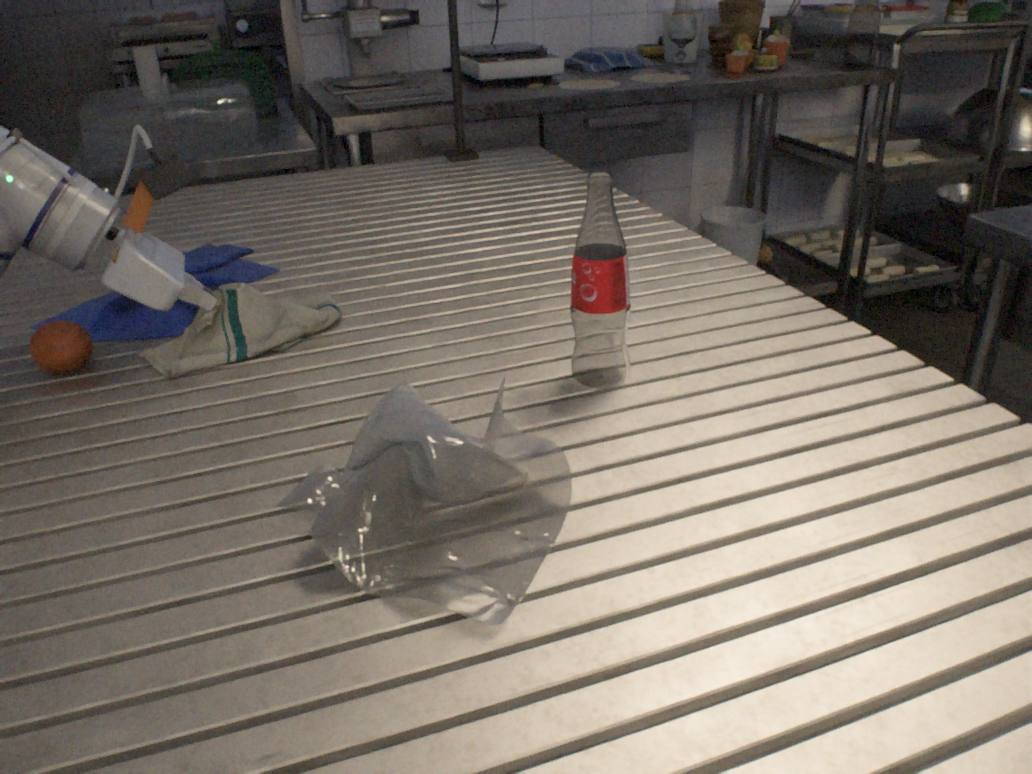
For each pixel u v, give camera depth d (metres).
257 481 0.701
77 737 0.471
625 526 0.634
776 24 2.563
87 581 0.593
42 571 0.603
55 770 0.454
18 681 0.514
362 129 1.857
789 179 3.113
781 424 0.759
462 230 1.290
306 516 0.656
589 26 2.592
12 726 0.480
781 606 0.550
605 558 0.600
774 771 0.439
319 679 0.508
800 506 0.645
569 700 0.488
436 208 1.402
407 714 0.482
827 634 0.526
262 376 0.875
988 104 2.810
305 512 0.660
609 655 0.518
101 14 4.219
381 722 0.478
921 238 3.063
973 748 0.445
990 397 2.374
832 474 0.689
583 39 2.604
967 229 1.146
